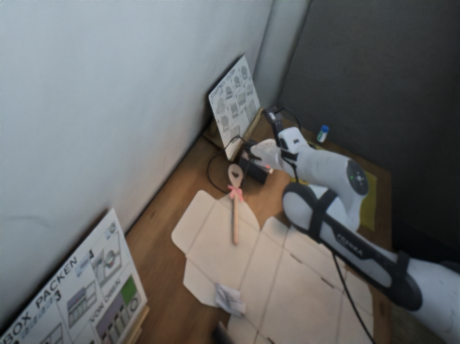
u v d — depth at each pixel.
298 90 1.752
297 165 0.758
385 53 1.407
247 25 1.412
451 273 0.491
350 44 1.497
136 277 0.782
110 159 0.720
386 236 0.974
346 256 0.561
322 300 0.818
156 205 1.041
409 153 1.461
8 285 0.553
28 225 0.543
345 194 0.659
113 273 0.736
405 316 1.396
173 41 0.794
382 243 0.954
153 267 0.877
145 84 0.742
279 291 0.833
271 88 1.924
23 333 0.576
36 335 0.591
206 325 0.768
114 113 0.664
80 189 0.651
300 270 0.879
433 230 1.488
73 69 0.505
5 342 0.553
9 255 0.527
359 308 0.806
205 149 1.261
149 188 1.021
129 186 0.871
